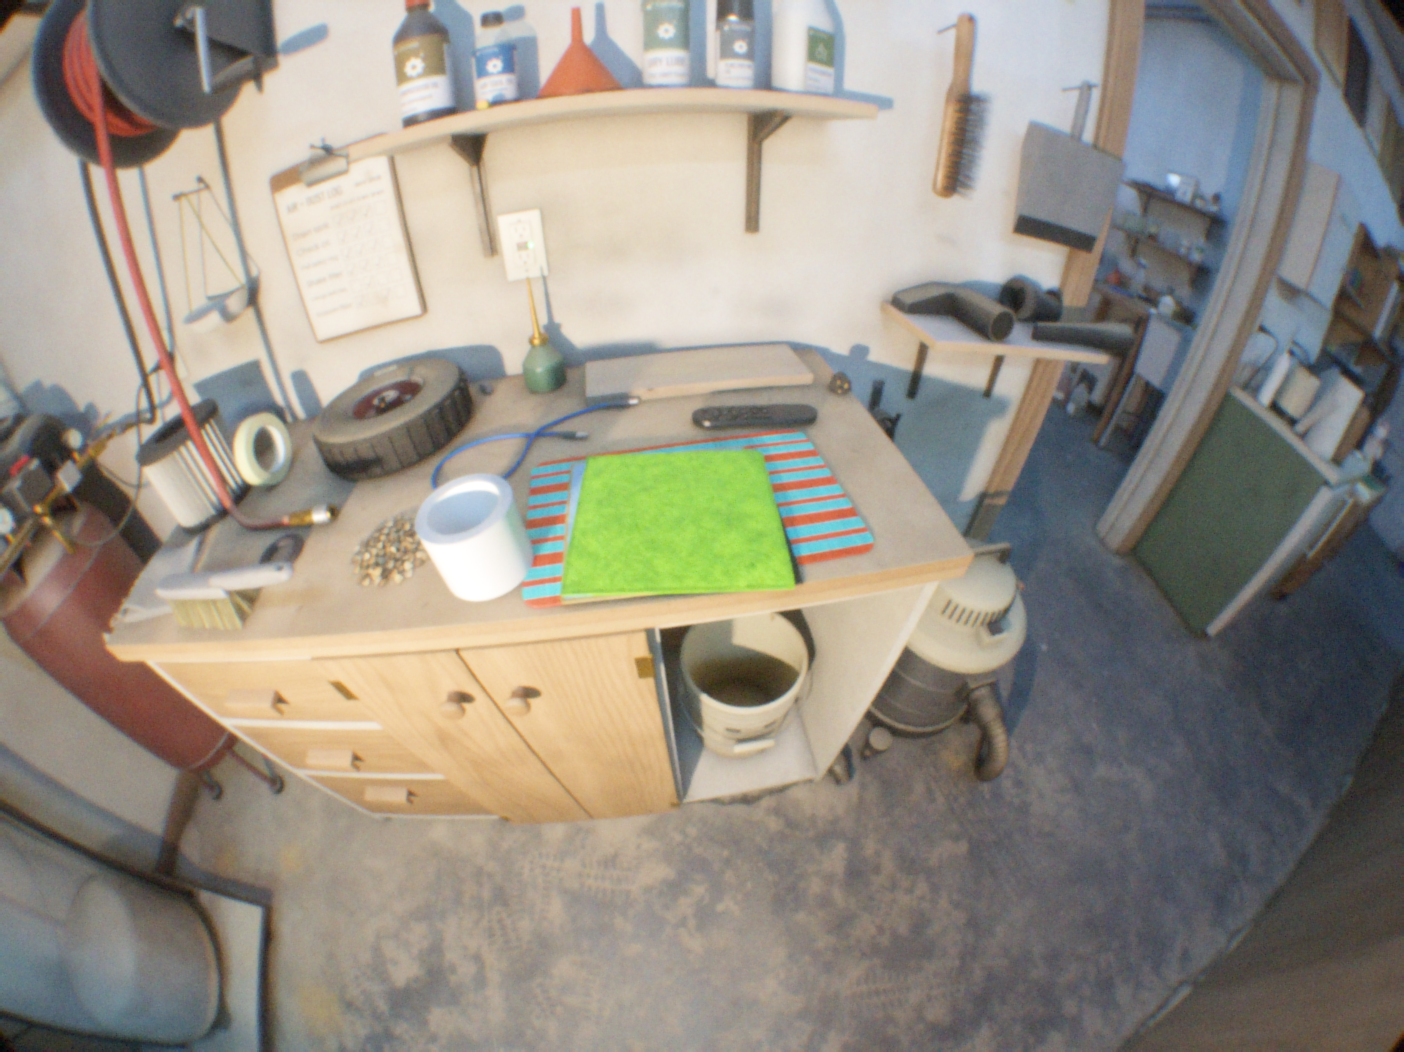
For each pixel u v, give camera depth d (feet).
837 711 3.034
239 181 1.407
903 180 2.157
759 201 2.190
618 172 1.990
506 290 2.311
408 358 2.438
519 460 1.992
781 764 3.657
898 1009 2.300
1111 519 5.487
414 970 2.408
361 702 1.712
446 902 2.877
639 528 1.671
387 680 1.616
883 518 1.743
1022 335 2.455
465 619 1.420
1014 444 3.647
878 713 3.784
